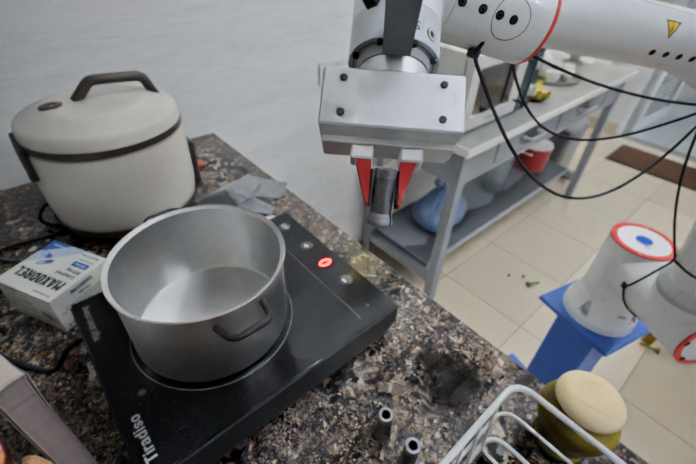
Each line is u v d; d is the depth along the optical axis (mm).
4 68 781
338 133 314
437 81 304
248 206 834
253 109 1197
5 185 877
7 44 767
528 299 1818
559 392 423
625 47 495
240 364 457
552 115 1538
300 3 1128
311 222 810
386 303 561
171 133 689
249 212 531
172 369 437
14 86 804
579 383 422
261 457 455
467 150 1234
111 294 425
